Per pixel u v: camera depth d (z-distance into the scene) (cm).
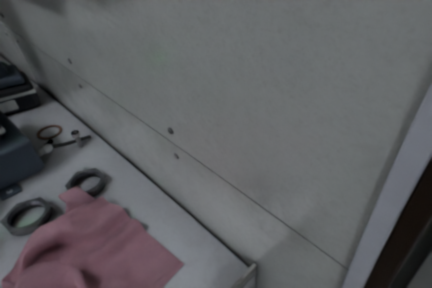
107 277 39.1
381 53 16.2
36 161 52.0
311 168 23.7
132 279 38.9
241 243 39.1
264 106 24.1
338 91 18.9
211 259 40.8
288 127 23.3
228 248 42.8
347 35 17.0
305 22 18.3
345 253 25.8
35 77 74.5
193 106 31.5
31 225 44.1
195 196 42.4
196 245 42.3
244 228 36.5
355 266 24.6
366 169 20.3
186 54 28.1
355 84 18.0
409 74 15.8
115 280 38.4
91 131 61.5
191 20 25.4
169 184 47.3
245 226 36.1
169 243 42.7
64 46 50.0
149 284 38.5
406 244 20.4
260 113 24.8
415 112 16.5
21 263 39.1
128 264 40.5
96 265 40.2
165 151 42.3
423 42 14.8
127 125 47.8
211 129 31.2
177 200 48.2
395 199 19.0
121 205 47.8
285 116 23.0
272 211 30.5
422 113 15.6
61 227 41.3
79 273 37.8
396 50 15.7
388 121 17.7
